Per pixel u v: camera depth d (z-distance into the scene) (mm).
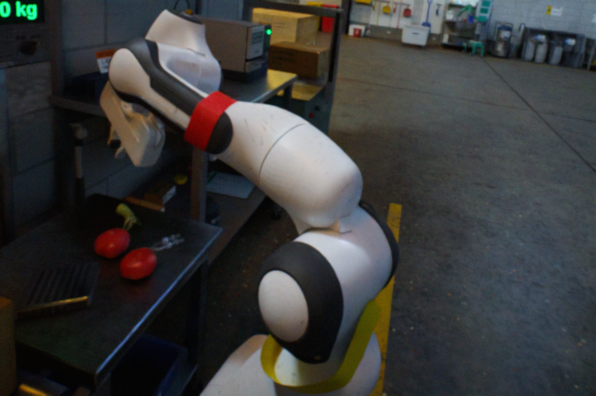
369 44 10701
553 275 2103
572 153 4040
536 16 11398
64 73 1467
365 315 433
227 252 1984
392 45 11085
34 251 1020
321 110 2712
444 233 2374
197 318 1217
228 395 495
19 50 1006
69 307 858
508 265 2142
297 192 450
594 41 10641
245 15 2664
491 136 4279
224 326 1558
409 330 1645
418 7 12167
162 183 1912
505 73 8622
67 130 1424
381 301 1783
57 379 1141
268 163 473
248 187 2063
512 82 7644
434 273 2011
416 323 1685
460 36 12017
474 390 1421
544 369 1540
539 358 1586
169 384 1164
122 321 850
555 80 8498
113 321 848
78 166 1090
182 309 1612
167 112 518
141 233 1140
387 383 1407
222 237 1645
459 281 1973
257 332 1549
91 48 1573
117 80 552
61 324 827
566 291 1992
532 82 7911
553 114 5548
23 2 994
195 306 1210
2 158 1032
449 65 8786
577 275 2127
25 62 1027
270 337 466
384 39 12326
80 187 1102
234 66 1876
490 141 4115
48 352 766
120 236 1040
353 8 12666
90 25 1549
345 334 425
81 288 887
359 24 12710
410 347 1564
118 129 730
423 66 8241
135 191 1901
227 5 2635
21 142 1340
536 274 2095
